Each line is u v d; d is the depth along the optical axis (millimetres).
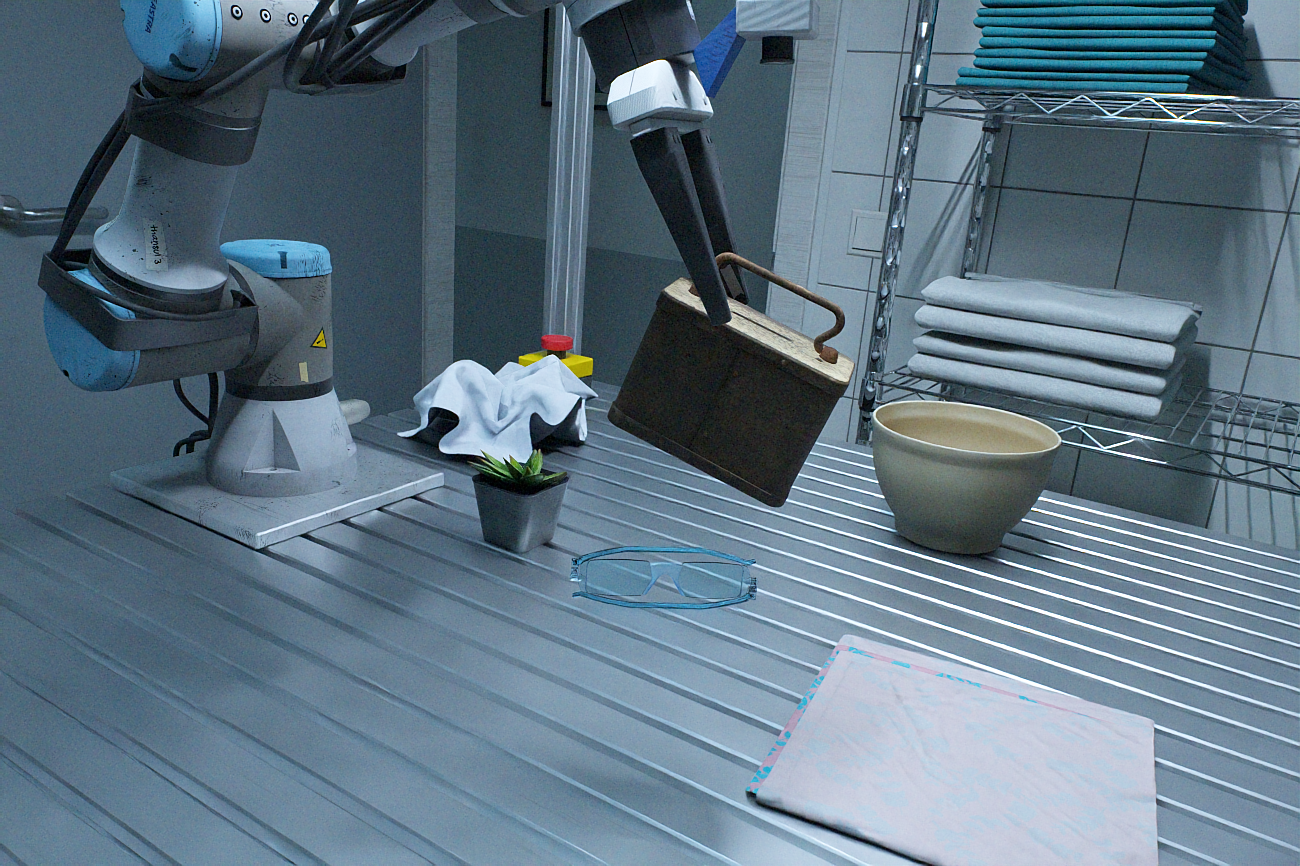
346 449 900
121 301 701
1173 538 965
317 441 870
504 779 539
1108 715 645
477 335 4203
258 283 812
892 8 1670
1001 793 554
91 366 727
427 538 833
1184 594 843
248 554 779
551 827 506
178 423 1960
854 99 1736
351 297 2242
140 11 622
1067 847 516
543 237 3901
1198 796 574
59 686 593
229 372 855
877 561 859
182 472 897
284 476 855
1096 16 1186
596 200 3726
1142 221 1529
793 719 611
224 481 859
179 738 554
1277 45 1396
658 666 663
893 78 1692
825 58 1739
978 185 1614
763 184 3337
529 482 807
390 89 2205
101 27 1686
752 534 894
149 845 477
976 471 828
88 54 1678
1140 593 836
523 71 3791
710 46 483
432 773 542
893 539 908
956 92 1346
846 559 857
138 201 692
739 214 3409
